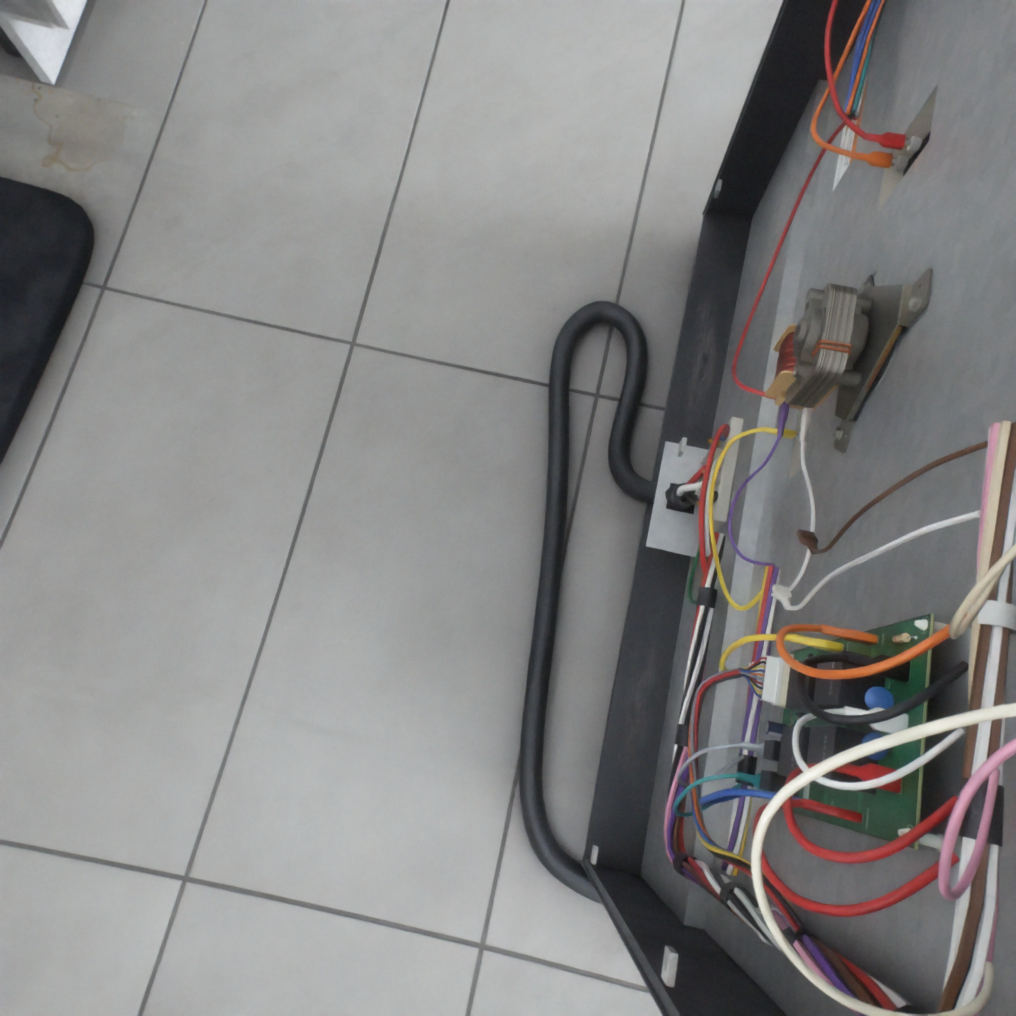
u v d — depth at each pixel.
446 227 1.058
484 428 0.988
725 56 1.125
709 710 0.668
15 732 0.895
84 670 0.912
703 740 0.667
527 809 0.855
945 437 0.392
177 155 1.079
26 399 0.977
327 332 1.019
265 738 0.894
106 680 0.909
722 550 0.706
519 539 0.953
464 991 0.834
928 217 0.481
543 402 0.998
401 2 1.142
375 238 1.053
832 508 0.524
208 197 1.064
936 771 0.338
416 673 0.912
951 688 0.339
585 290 1.037
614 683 0.869
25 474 0.968
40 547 0.946
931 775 0.341
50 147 1.078
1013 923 0.275
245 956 0.841
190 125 1.090
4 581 0.936
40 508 0.958
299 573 0.941
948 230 0.448
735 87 1.113
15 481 0.965
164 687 0.907
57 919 0.850
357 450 0.980
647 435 0.988
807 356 0.510
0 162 1.071
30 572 0.939
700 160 1.085
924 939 0.324
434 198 1.068
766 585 0.556
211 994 0.833
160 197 1.063
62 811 0.875
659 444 0.936
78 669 0.912
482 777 0.885
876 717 0.285
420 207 1.065
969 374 0.384
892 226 0.538
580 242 1.054
